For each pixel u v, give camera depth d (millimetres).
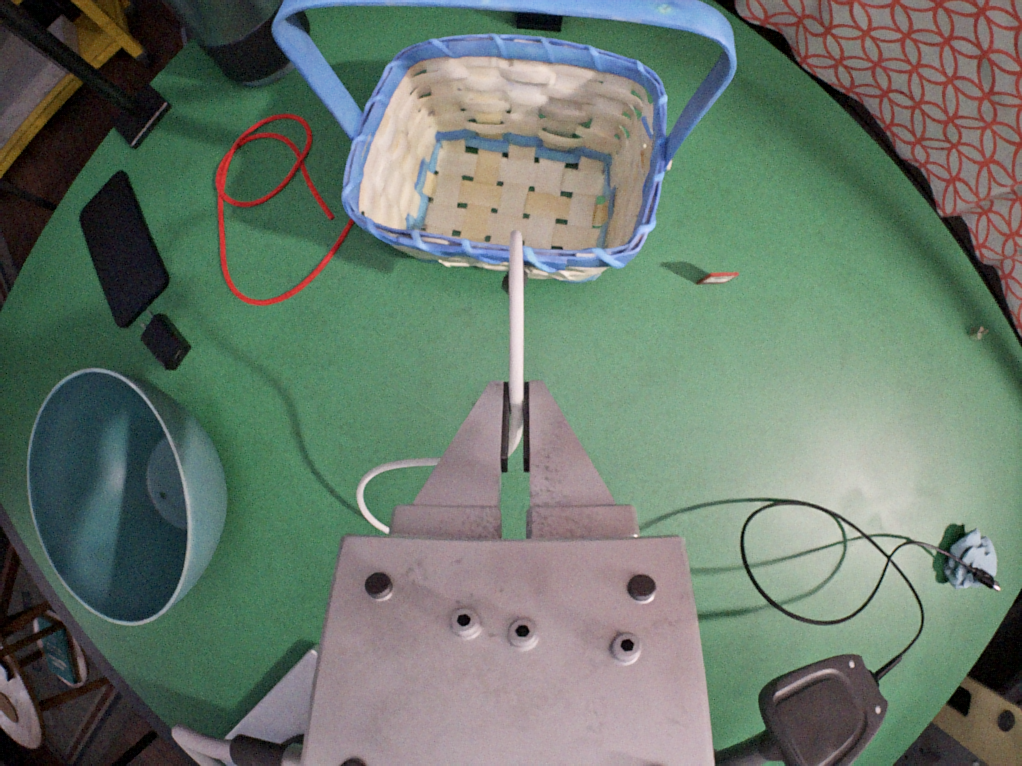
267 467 390
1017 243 319
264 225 395
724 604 383
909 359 385
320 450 390
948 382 383
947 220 481
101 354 395
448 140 377
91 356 395
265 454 391
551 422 159
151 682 388
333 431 390
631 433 387
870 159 389
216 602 389
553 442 153
